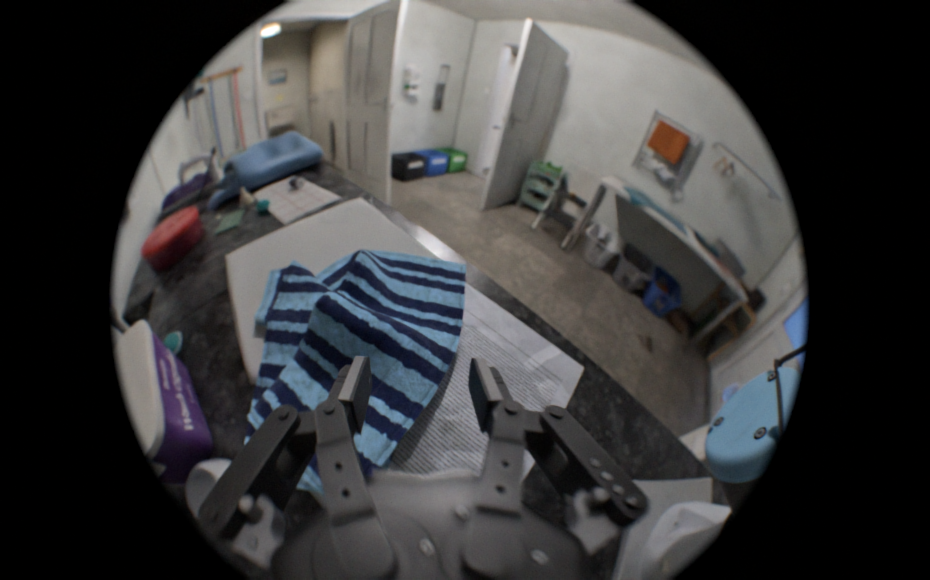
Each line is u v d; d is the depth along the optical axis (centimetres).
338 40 137.6
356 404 8.9
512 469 5.6
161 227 22.5
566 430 7.5
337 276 28.7
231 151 119.5
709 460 7.1
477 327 27.9
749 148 68.0
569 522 5.0
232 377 17.4
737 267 110.7
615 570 9.7
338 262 30.4
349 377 9.7
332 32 133.5
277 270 27.6
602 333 153.7
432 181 278.8
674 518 10.7
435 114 258.6
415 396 19.6
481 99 244.2
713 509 8.0
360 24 97.9
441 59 194.2
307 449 6.9
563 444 7.0
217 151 107.8
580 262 210.3
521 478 5.3
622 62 112.2
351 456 5.4
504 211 250.3
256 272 27.1
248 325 21.8
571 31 118.3
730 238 124.8
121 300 13.6
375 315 21.6
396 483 5.4
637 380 130.3
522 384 23.8
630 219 205.5
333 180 50.4
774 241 81.8
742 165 83.1
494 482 5.2
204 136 88.0
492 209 248.2
